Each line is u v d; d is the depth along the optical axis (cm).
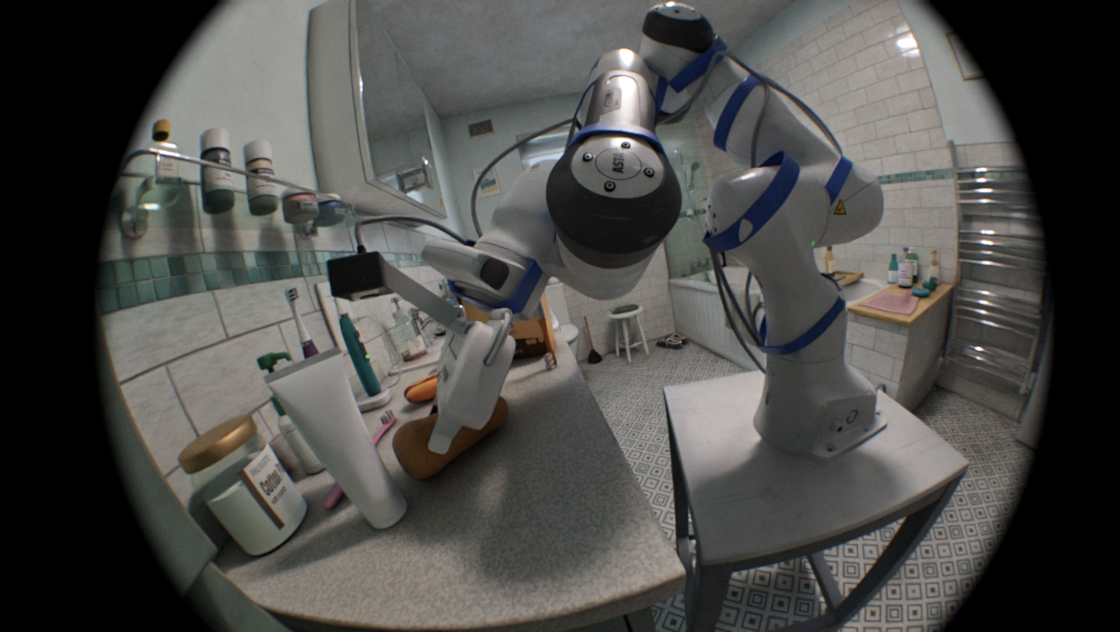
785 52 112.0
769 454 33.2
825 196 22.8
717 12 107.3
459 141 196.7
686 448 39.9
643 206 16.4
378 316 64.5
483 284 21.2
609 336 257.0
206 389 17.6
